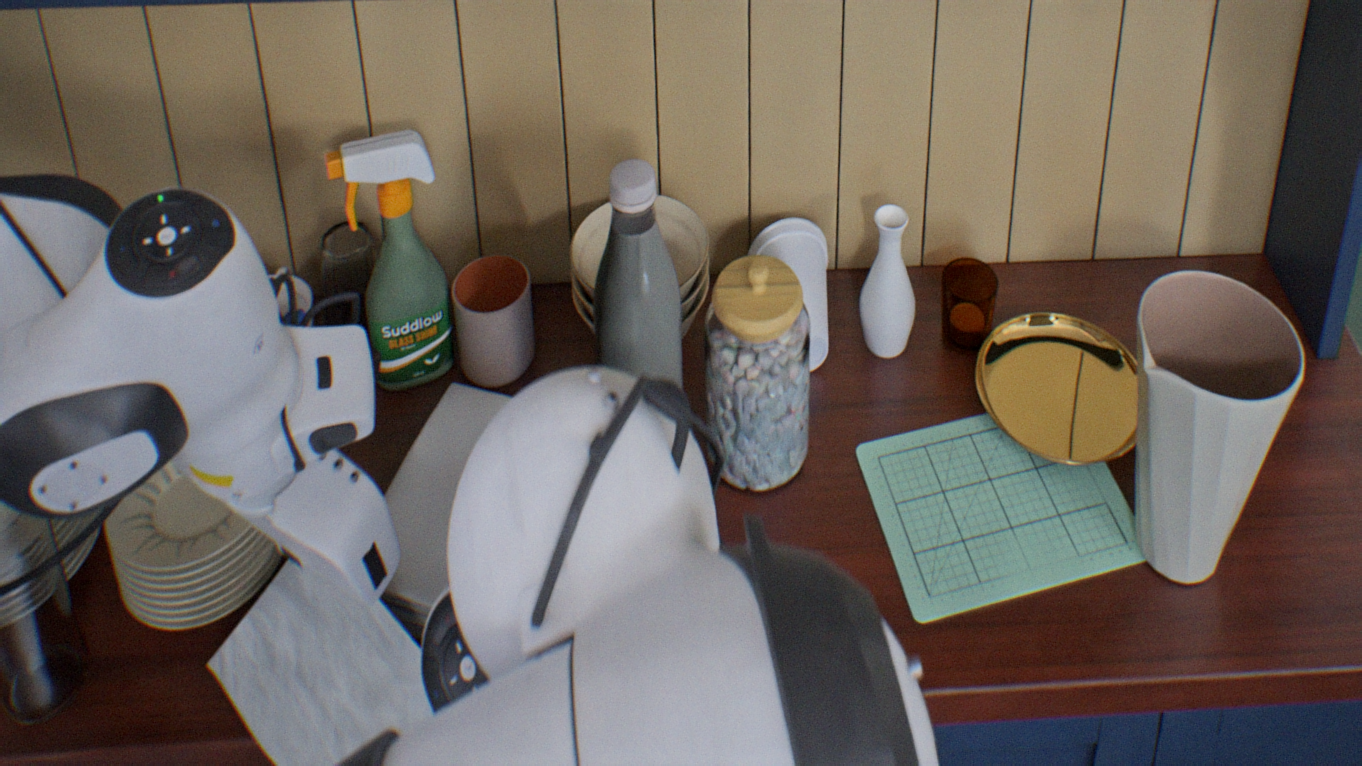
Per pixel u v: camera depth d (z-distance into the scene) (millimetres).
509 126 1389
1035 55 1402
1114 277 1495
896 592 1175
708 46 1368
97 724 1074
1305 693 1135
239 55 1333
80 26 1308
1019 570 1191
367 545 928
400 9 1326
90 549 1180
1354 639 1149
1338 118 1346
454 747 402
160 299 776
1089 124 1442
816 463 1283
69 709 1084
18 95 1333
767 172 1436
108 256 785
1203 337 1196
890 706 402
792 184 1445
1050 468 1280
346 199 1265
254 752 1069
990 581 1182
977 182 1462
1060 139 1447
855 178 1448
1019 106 1427
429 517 1174
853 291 1469
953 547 1208
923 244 1493
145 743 1063
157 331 783
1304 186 1424
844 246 1483
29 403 772
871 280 1370
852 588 434
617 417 477
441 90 1366
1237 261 1520
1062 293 1473
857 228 1475
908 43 1385
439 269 1335
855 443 1303
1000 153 1449
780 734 394
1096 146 1454
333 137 1378
